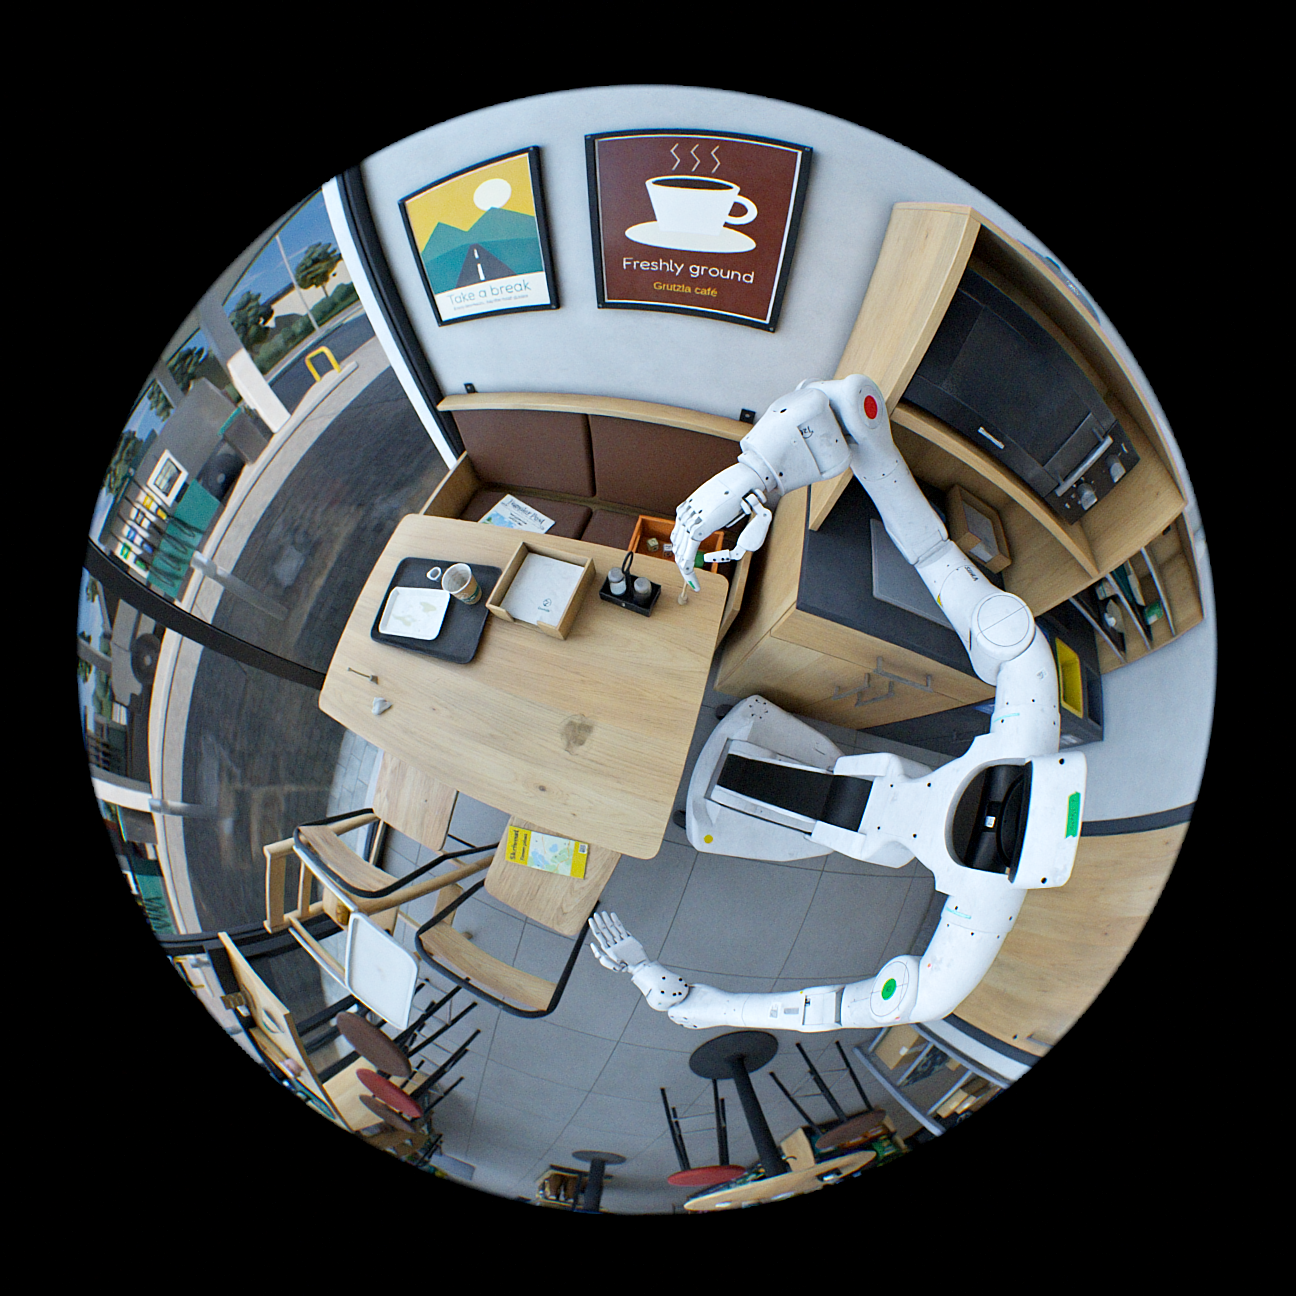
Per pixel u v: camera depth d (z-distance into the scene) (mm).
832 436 297
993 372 193
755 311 498
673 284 481
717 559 363
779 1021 335
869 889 1187
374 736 704
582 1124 609
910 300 204
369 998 419
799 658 832
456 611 801
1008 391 199
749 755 969
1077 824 100
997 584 622
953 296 134
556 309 580
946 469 642
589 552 852
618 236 369
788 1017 331
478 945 1113
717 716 1373
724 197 233
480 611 800
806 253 319
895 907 1138
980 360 193
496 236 348
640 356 710
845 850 486
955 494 640
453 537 877
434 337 669
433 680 751
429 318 592
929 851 292
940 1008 124
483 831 1297
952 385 257
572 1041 936
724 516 347
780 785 798
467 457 1166
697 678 755
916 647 573
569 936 1156
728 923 1177
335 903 674
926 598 594
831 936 1122
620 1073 851
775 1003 373
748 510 341
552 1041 928
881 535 639
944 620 579
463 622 792
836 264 316
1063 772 133
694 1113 679
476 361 777
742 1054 869
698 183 207
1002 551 597
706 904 1210
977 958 132
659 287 495
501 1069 800
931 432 329
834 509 663
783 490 342
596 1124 618
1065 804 119
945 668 599
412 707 729
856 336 428
